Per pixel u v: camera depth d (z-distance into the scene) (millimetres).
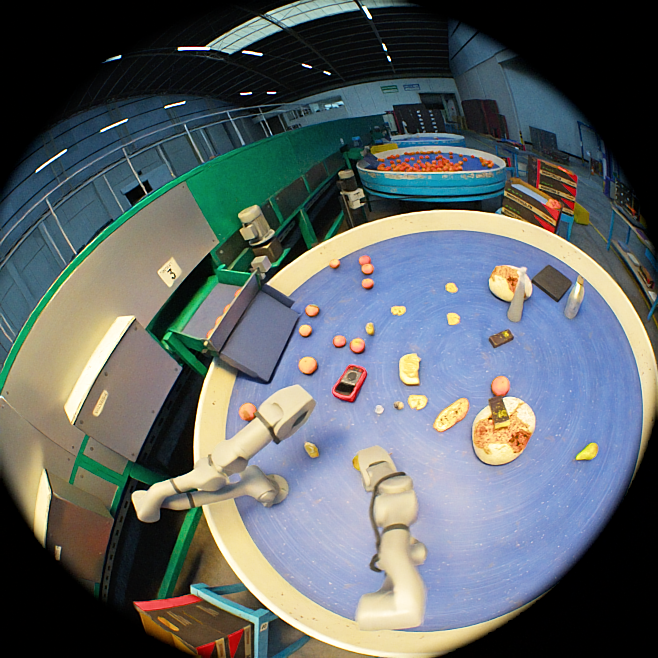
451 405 715
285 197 1724
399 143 3996
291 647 423
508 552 321
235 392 1065
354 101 15713
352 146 3197
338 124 2675
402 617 112
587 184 2875
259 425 541
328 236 2477
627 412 302
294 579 479
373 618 122
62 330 523
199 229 1079
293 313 1208
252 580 424
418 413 757
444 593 314
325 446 787
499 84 4342
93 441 601
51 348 478
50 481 319
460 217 1309
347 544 537
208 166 1043
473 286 1023
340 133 2735
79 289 580
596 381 482
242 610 423
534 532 317
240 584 732
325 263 1488
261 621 390
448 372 811
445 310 992
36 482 282
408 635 219
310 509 649
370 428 781
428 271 1185
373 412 816
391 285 1201
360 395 875
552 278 841
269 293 1180
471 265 1116
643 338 310
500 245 1145
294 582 471
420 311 1035
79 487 474
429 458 645
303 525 615
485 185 1908
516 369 703
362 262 1343
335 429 818
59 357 509
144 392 709
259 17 3791
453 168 2177
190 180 966
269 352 1067
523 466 489
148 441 914
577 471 354
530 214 1251
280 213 1679
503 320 850
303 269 1436
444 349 876
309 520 623
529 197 1160
